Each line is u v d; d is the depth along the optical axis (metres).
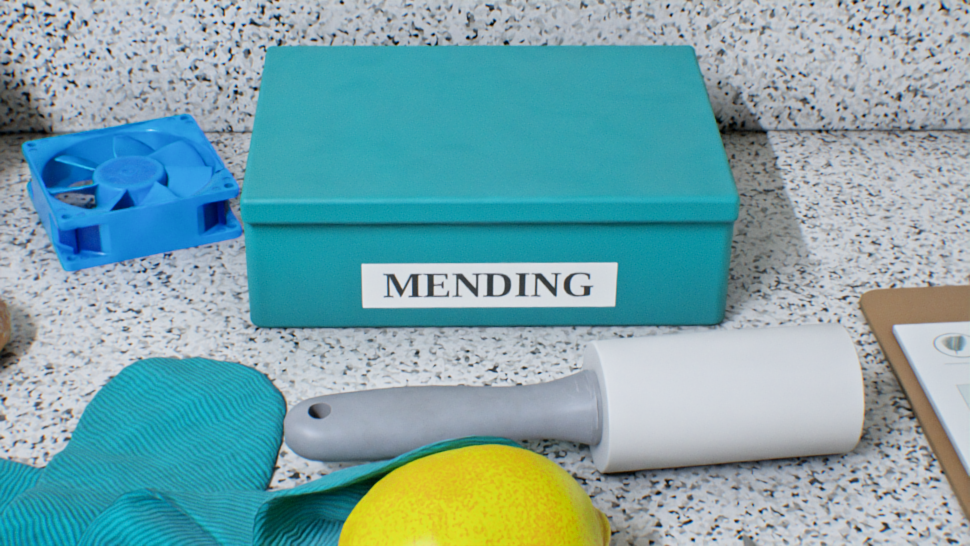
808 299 0.823
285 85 0.847
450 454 0.607
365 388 0.759
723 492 0.702
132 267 0.840
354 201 0.756
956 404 0.742
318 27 0.925
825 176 0.923
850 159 0.939
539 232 0.773
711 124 0.817
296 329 0.797
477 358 0.779
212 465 0.706
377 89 0.845
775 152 0.945
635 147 0.798
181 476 0.695
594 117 0.822
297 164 0.781
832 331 0.707
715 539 0.678
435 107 0.829
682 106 0.833
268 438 0.723
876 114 0.960
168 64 0.934
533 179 0.771
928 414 0.742
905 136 0.962
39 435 0.729
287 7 0.919
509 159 0.787
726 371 0.689
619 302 0.793
